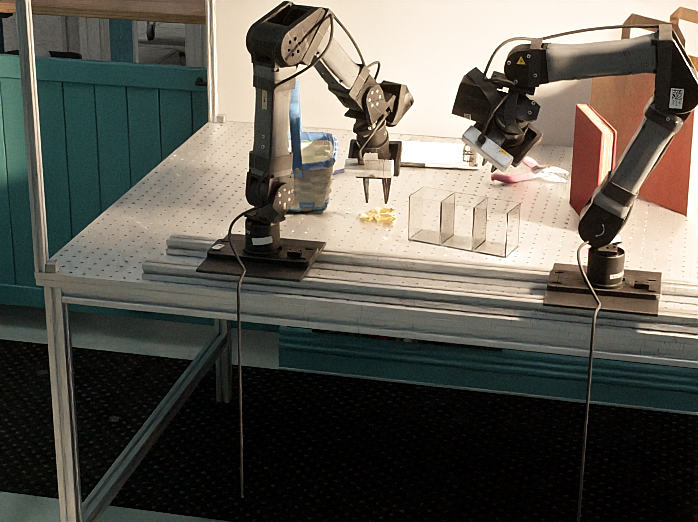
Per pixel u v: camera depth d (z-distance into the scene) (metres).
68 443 2.772
